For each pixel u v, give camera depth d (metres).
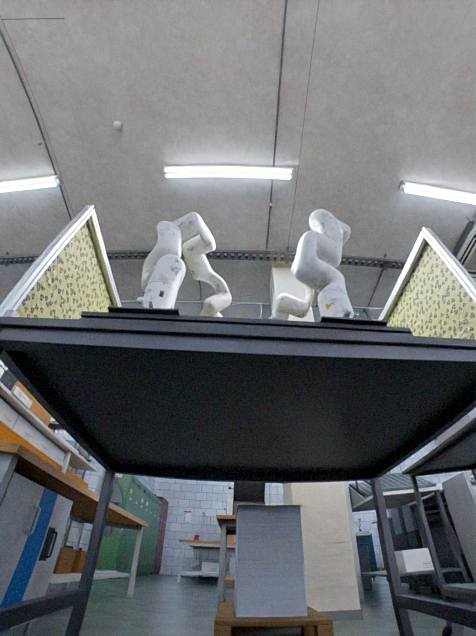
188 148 3.081
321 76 2.473
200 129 2.920
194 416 0.956
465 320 0.923
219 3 2.083
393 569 1.122
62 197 3.469
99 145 3.004
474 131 2.714
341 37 2.224
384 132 2.834
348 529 1.993
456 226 3.627
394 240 3.894
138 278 4.531
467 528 2.092
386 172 3.182
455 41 2.196
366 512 7.636
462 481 2.228
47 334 0.634
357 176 3.257
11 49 2.291
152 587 3.343
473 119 2.630
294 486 2.234
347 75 2.448
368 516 7.554
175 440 1.124
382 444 1.157
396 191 3.352
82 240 1.102
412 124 2.734
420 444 1.066
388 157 3.042
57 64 2.381
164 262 0.880
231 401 0.873
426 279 1.165
